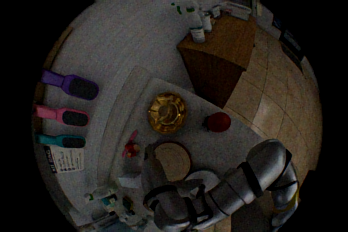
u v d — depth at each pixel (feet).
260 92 2.925
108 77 0.745
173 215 0.241
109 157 1.281
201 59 1.249
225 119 0.660
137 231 1.149
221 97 2.235
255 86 3.028
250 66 3.094
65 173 0.450
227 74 1.216
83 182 0.834
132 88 1.073
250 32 0.701
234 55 0.854
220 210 0.233
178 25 0.903
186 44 1.108
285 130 2.236
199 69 1.601
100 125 0.954
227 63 0.978
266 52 2.540
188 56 1.350
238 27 0.787
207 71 1.508
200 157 0.908
